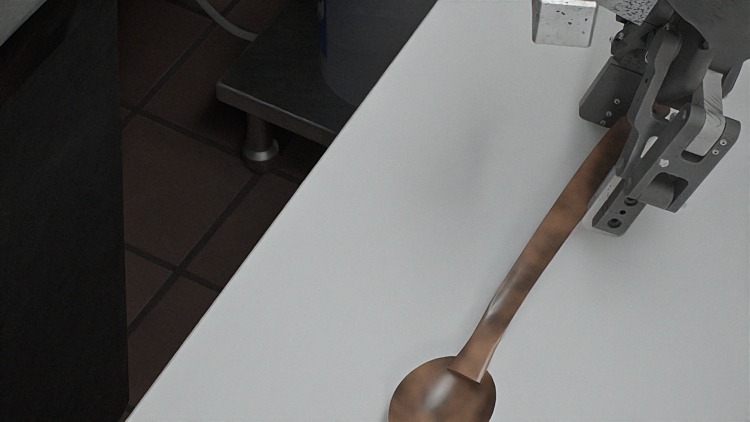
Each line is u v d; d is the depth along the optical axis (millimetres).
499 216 903
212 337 854
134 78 2019
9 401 1494
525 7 998
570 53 976
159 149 1952
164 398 831
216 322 859
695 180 817
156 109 1989
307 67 1857
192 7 2092
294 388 836
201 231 1880
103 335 1608
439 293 872
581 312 866
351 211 904
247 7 2093
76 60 1348
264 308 865
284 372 841
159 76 2021
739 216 905
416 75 964
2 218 1350
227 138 1963
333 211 904
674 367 846
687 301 871
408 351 850
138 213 1895
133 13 2085
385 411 828
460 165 924
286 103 1824
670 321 863
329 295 870
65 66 1337
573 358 848
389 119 944
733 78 812
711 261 886
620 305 869
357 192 912
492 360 847
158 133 1967
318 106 1822
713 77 812
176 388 835
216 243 1870
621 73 909
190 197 1910
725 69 809
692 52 812
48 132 1357
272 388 836
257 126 1888
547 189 915
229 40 2059
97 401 1660
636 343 854
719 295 873
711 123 793
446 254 887
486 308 866
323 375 841
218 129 1972
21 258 1405
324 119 1811
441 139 935
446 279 877
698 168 811
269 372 841
